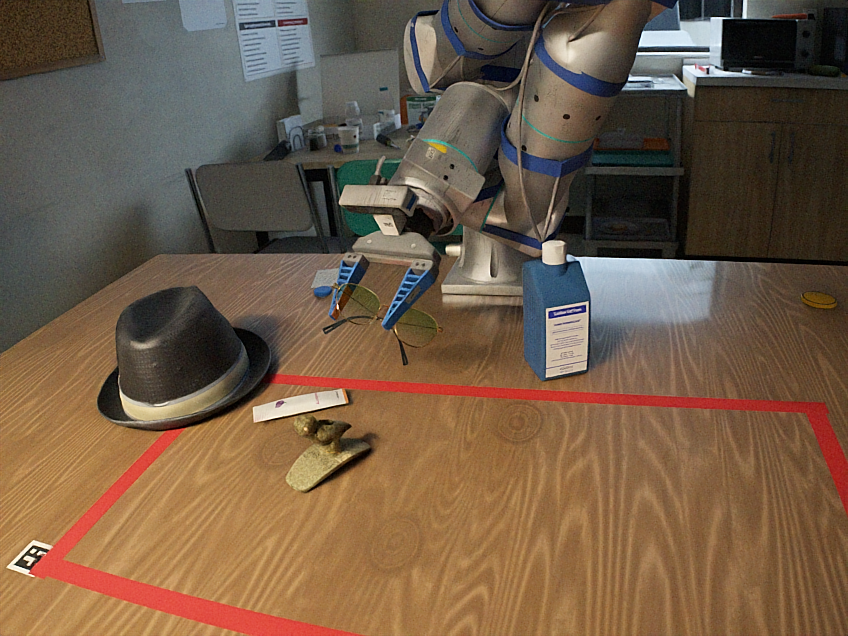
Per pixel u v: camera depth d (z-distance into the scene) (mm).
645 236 2769
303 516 614
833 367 760
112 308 1154
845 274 1012
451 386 809
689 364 803
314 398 784
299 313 1053
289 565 556
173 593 531
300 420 634
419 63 892
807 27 2454
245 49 2365
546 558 539
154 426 751
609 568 521
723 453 638
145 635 489
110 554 577
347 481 658
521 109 695
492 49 775
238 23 2300
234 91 2324
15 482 687
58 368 947
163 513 629
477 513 599
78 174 1628
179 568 558
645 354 837
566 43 622
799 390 723
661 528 555
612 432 692
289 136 2415
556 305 750
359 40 3376
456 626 484
